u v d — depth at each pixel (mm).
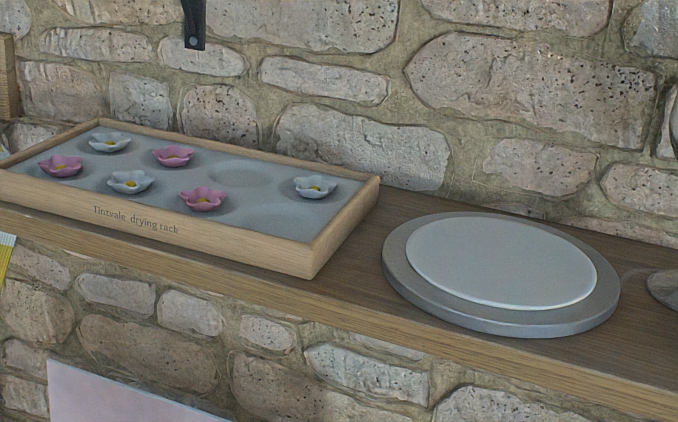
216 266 685
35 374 1213
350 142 886
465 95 818
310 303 657
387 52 842
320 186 802
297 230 721
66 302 1137
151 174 801
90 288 1106
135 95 970
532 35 778
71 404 963
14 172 761
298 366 1027
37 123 1058
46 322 1161
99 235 722
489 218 773
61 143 857
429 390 961
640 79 754
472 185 849
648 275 721
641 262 744
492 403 928
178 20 921
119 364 1144
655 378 579
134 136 891
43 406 1233
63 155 828
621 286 700
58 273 1121
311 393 1024
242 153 858
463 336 614
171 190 766
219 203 734
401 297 658
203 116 944
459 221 762
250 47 900
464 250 709
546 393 898
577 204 817
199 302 1040
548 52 776
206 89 934
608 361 594
